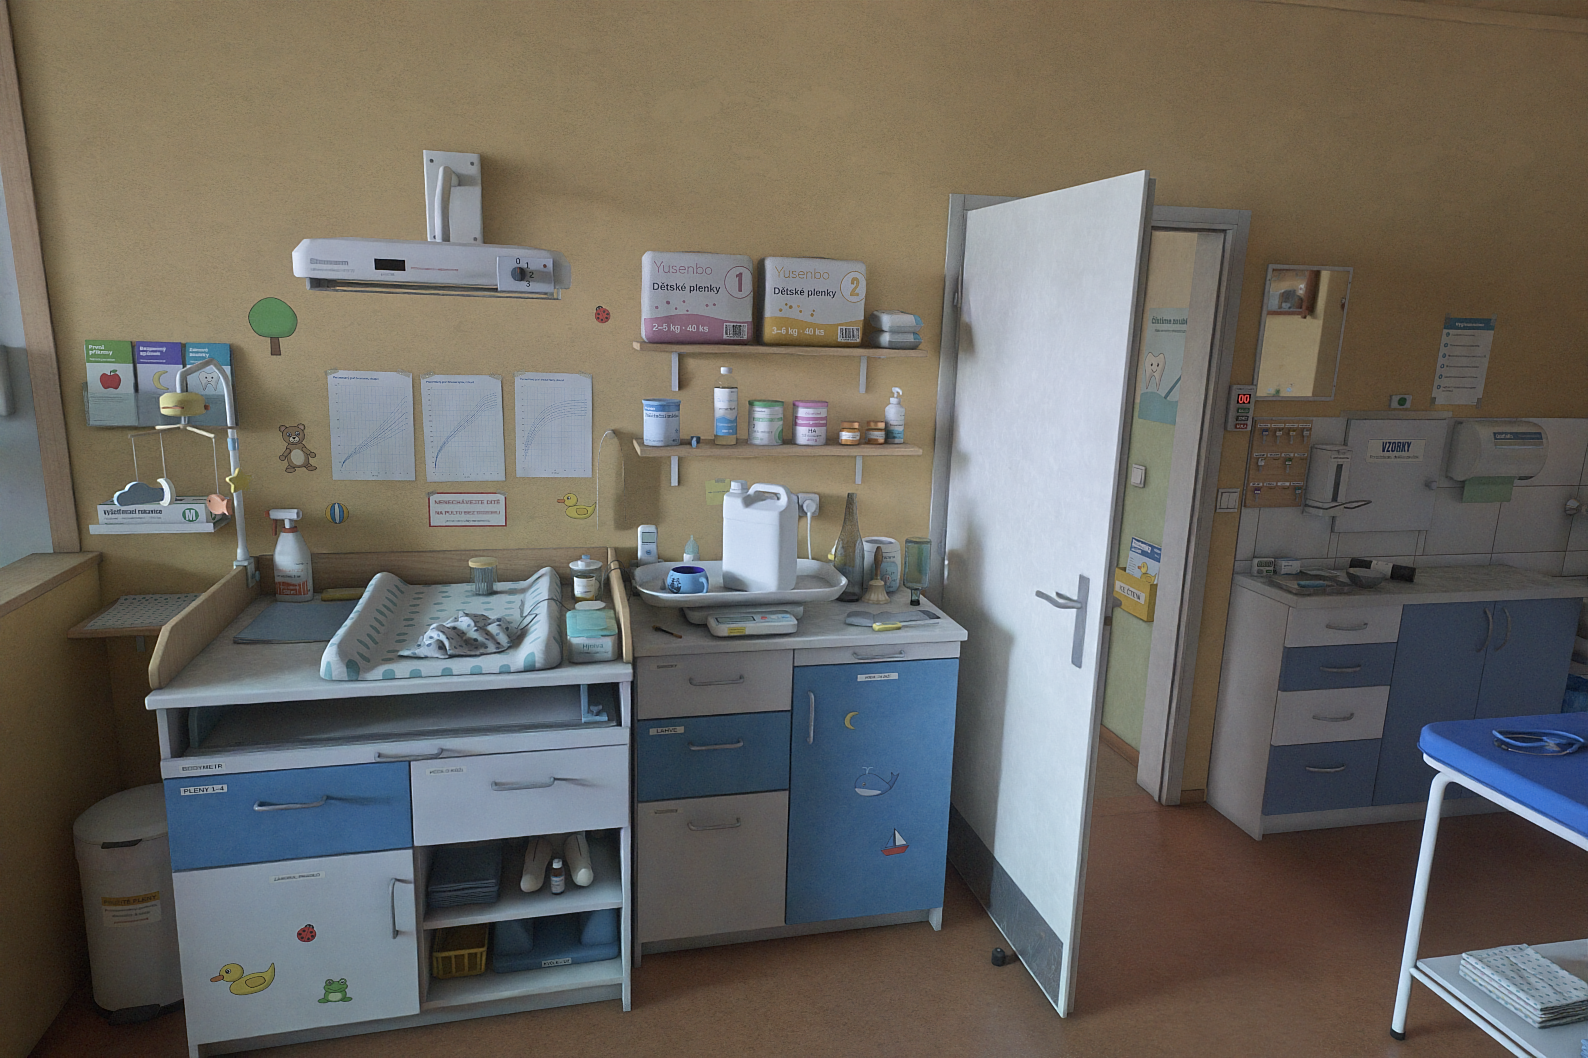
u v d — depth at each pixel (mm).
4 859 2186
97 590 2623
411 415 2724
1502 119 3324
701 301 2681
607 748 2279
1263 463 3355
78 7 2373
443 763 2198
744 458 2967
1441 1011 2566
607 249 2753
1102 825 3426
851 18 2777
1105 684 4137
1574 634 3466
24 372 2499
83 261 2478
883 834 2682
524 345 2755
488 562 2654
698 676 2464
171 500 2301
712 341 2714
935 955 2701
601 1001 2484
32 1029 2297
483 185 2648
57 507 2566
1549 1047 2145
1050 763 2491
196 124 2473
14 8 2346
